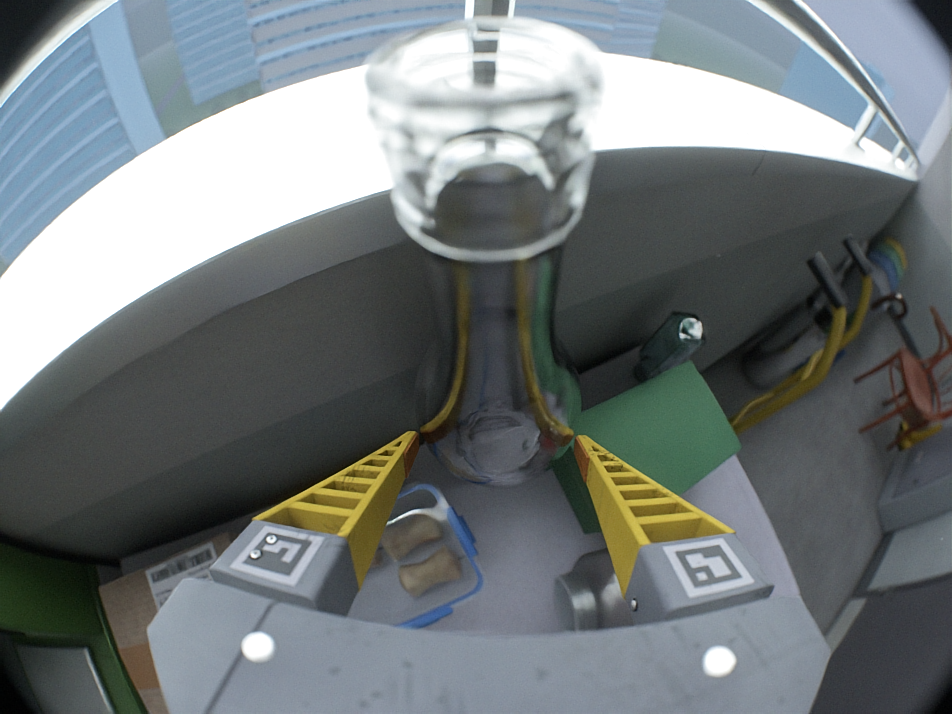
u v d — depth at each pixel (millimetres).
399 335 225
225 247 108
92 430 135
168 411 167
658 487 109
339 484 113
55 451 121
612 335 416
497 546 349
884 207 868
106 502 195
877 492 1203
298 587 63
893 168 515
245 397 198
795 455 1298
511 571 338
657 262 303
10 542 120
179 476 228
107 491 185
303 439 280
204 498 283
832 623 904
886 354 1685
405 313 209
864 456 1303
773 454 1298
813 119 346
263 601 53
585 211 201
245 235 111
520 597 326
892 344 1751
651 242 267
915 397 992
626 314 379
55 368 85
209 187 126
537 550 349
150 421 163
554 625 313
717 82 277
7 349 79
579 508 348
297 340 182
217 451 229
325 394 241
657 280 339
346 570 80
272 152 137
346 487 113
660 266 314
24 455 99
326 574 70
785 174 238
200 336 142
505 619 315
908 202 1324
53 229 121
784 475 1254
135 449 173
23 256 111
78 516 182
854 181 377
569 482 352
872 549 1053
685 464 306
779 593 318
